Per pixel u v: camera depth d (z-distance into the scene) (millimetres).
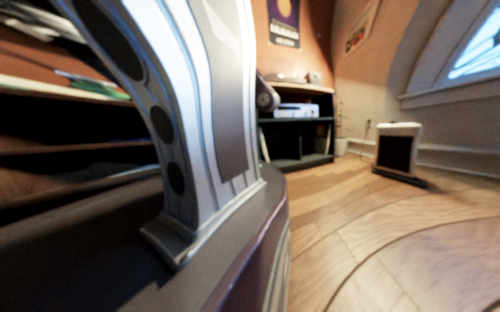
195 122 123
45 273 162
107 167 615
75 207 259
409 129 548
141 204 220
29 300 145
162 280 119
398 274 280
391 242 322
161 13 115
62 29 422
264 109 410
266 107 405
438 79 731
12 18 420
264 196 220
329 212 399
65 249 180
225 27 161
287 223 221
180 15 121
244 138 219
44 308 136
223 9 163
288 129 1224
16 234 230
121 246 159
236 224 144
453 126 747
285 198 215
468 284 303
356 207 410
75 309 127
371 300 247
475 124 729
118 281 131
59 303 135
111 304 120
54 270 161
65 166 559
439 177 671
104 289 130
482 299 293
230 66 169
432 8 755
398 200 458
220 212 149
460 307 275
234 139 193
